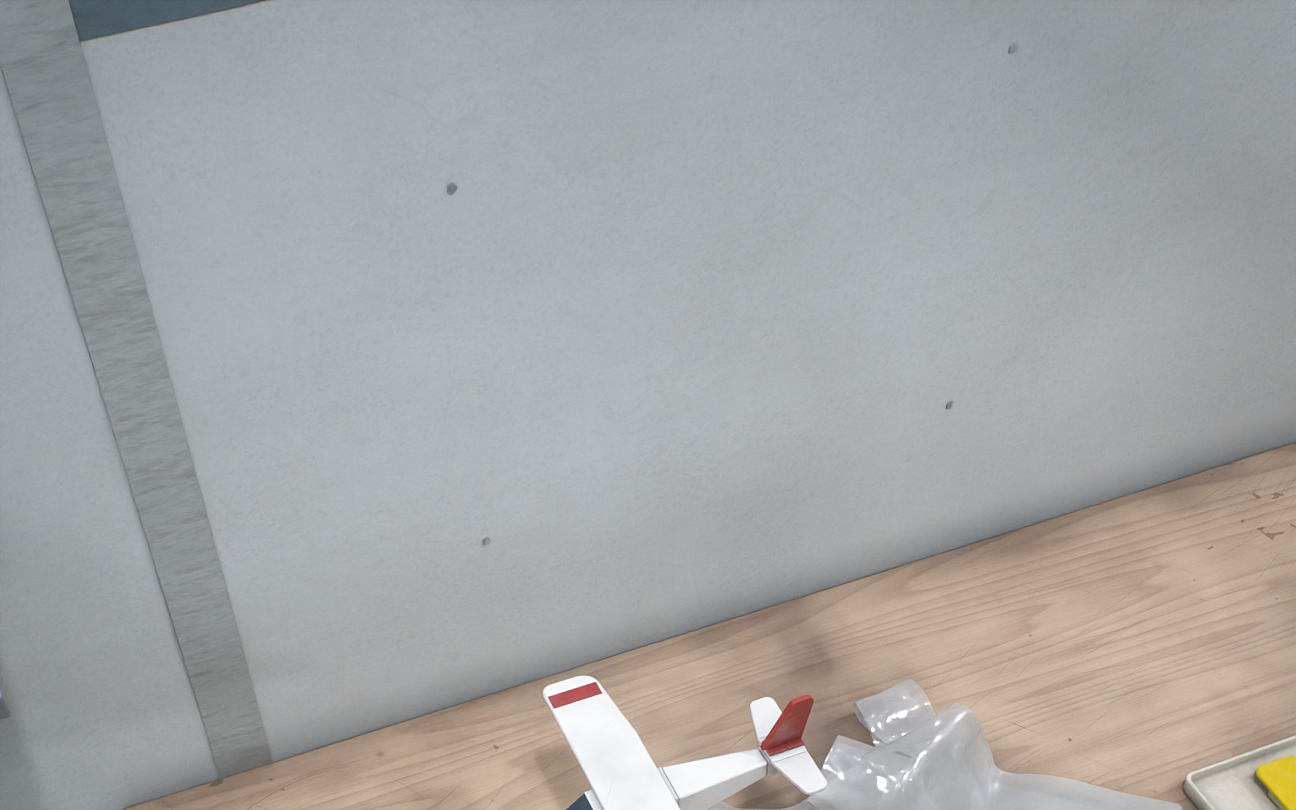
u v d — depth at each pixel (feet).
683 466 4.320
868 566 4.891
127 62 3.057
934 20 3.620
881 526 4.782
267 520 3.949
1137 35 3.849
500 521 4.226
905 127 3.798
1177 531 4.979
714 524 4.522
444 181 3.470
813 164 3.780
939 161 3.904
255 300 3.511
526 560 4.360
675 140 3.602
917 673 4.666
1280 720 4.505
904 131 3.805
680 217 3.752
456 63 3.291
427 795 4.464
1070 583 4.861
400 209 3.480
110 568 3.883
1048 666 4.662
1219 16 3.896
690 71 3.493
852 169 3.830
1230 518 5.004
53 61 3.003
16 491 3.637
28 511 3.686
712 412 4.220
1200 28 3.901
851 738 4.527
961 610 4.811
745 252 3.890
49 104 3.055
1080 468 4.921
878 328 4.219
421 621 4.382
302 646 4.290
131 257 3.333
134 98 3.109
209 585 4.023
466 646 4.514
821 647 4.743
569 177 3.572
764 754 4.012
